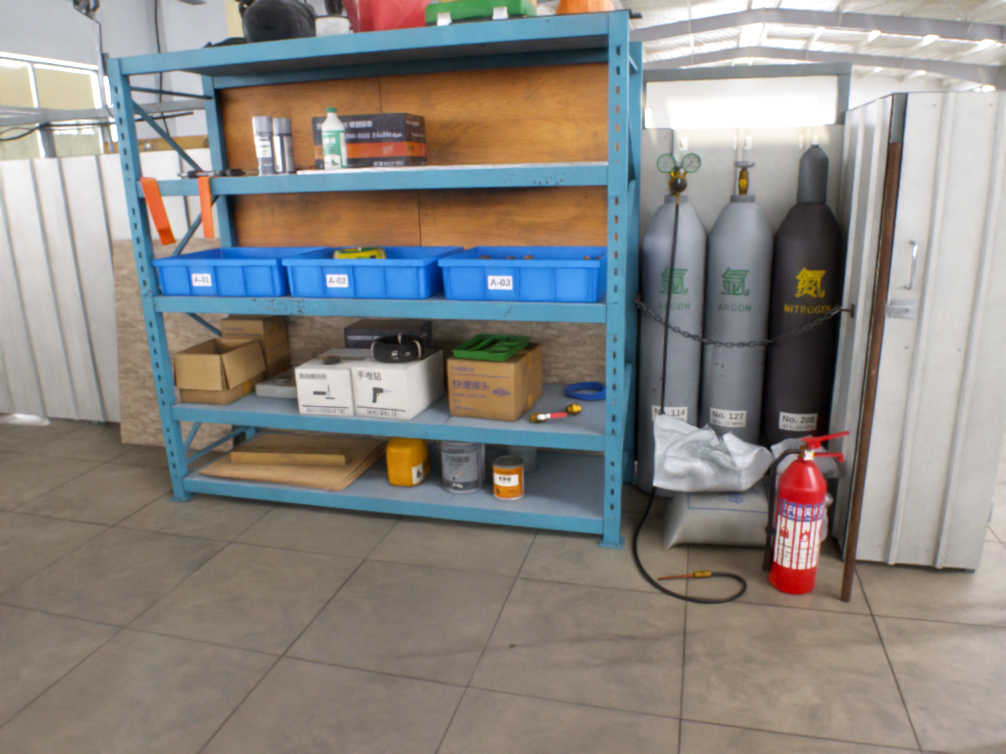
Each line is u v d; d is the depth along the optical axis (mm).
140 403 3294
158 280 2565
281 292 2427
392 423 2414
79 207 3261
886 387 1995
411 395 2419
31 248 3397
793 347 2386
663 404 2475
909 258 1889
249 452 2737
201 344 2770
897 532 2085
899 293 1920
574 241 2627
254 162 2857
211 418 2598
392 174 2175
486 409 2398
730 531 2218
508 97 2543
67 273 3382
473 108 2585
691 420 2579
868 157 2081
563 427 2314
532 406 2528
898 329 1945
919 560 2105
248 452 2737
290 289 2401
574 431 2276
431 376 2564
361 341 2742
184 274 2481
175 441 2668
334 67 2629
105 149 3392
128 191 2420
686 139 2539
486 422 2379
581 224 2604
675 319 2455
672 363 2499
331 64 2579
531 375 2502
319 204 2837
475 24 1994
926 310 1901
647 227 2658
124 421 3329
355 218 2815
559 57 2427
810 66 2378
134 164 2396
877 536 2117
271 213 2900
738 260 2350
